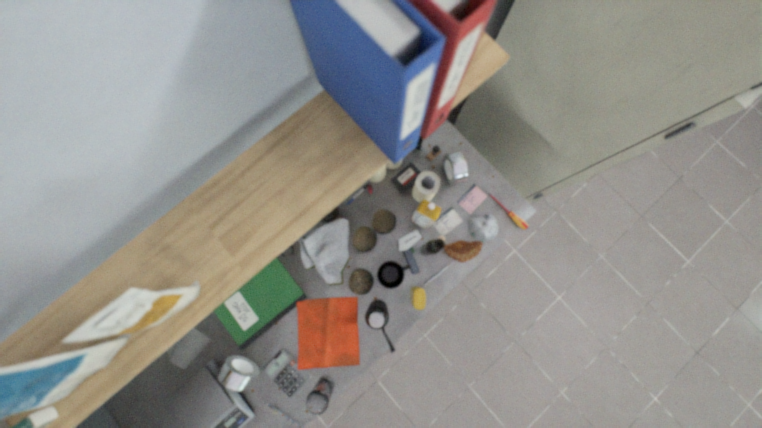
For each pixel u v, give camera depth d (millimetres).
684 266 1947
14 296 610
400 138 539
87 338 469
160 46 436
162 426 1015
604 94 972
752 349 1866
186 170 671
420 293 945
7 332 677
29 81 365
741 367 1850
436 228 1123
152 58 441
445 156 1097
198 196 649
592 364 1851
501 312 1899
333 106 683
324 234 1102
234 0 458
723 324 1890
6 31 320
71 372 507
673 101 832
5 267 543
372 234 1080
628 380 1836
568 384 1832
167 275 623
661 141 932
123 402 1027
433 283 1092
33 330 605
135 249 631
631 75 870
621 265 1947
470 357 1856
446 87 493
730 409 1811
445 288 1089
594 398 1820
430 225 1038
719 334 1880
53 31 345
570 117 1137
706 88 755
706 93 762
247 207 646
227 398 974
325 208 646
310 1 419
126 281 621
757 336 1879
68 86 396
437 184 1013
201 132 615
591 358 1856
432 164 1164
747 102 724
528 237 1975
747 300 1913
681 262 1951
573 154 1252
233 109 627
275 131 673
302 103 774
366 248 1075
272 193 651
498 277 1933
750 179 2040
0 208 457
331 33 438
